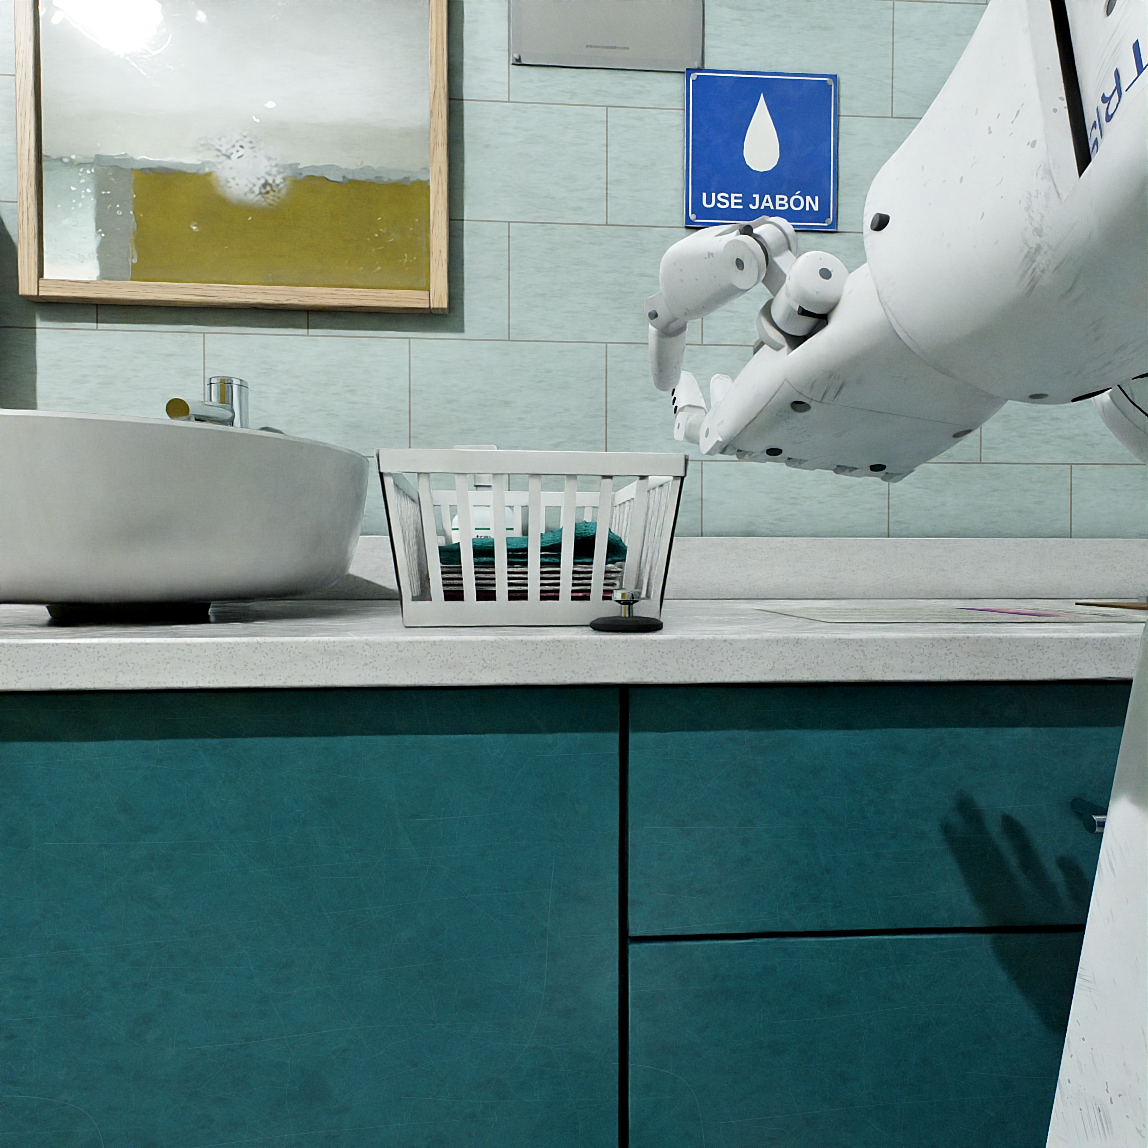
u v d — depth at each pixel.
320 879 0.497
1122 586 1.078
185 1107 0.492
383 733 0.499
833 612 0.728
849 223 1.065
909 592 1.057
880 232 0.197
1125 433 0.249
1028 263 0.158
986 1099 0.530
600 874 0.510
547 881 0.507
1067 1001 0.533
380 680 0.479
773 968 0.519
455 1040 0.504
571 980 0.509
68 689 0.467
